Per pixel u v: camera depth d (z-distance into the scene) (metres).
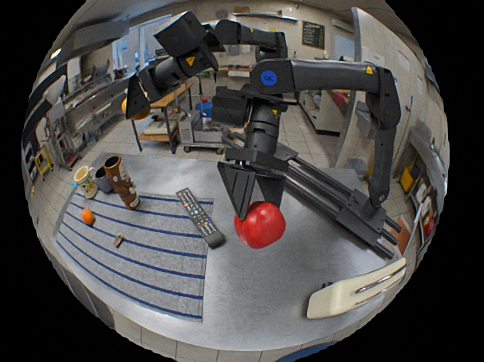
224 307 0.272
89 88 2.652
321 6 2.302
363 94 1.322
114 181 0.409
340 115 2.486
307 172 0.655
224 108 0.307
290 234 0.442
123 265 0.320
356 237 0.394
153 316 0.212
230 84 4.102
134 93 0.286
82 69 3.704
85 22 1.080
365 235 0.366
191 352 0.356
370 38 0.920
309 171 0.659
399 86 1.100
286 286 0.313
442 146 0.576
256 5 2.792
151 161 0.708
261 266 0.368
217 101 0.302
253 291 0.310
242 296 0.299
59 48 1.013
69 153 2.124
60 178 1.686
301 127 2.943
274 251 0.402
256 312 0.258
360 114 1.337
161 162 0.703
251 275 0.348
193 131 2.106
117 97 3.082
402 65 0.906
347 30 2.594
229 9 2.920
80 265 0.242
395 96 0.188
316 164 2.115
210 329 0.211
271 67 0.254
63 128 1.923
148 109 0.355
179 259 0.374
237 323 0.231
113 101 2.970
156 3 2.289
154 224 0.456
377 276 0.157
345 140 1.662
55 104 1.350
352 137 1.626
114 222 0.435
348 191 0.532
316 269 0.340
